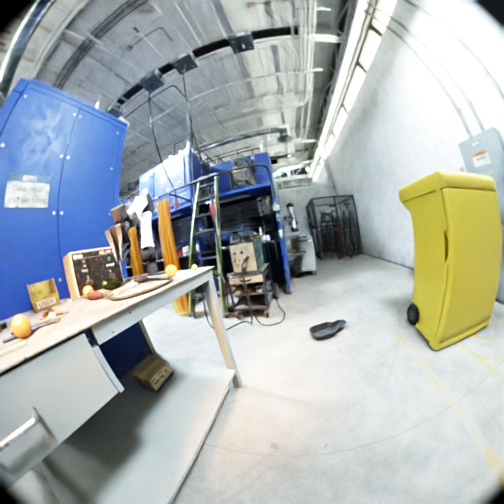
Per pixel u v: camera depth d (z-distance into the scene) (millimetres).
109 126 721
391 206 2697
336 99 2840
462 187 370
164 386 698
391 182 2423
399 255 2707
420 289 913
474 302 391
